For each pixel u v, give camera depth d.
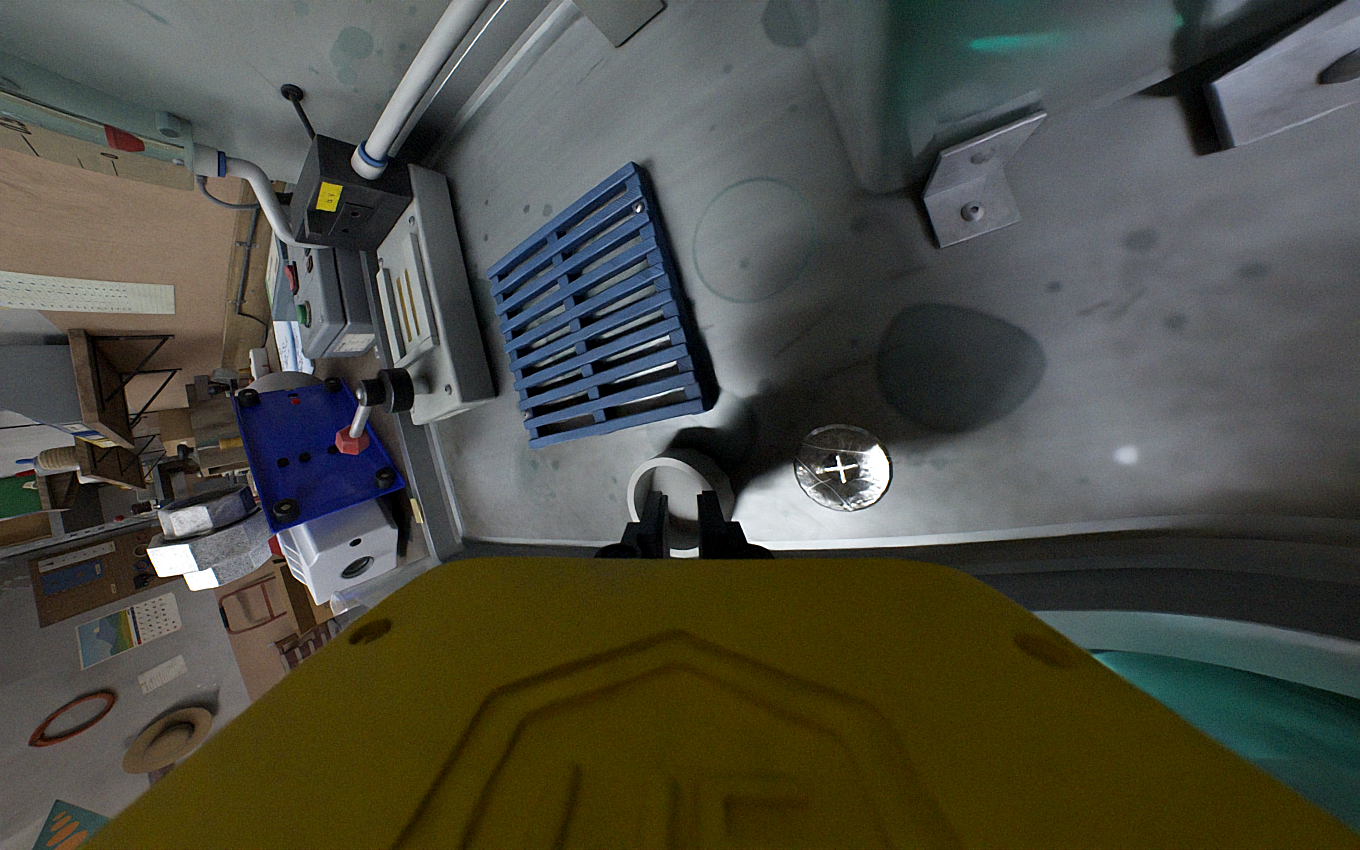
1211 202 0.072
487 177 0.228
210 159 0.177
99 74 0.143
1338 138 0.065
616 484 0.199
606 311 0.187
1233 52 0.069
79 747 1.745
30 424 0.856
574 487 0.218
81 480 1.242
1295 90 0.065
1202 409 0.077
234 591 2.328
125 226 0.395
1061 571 0.094
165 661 2.024
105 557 1.925
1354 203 0.065
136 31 0.133
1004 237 0.098
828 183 0.124
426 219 0.229
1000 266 0.100
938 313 0.111
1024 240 0.095
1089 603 0.080
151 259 0.465
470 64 0.197
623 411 0.189
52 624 1.754
